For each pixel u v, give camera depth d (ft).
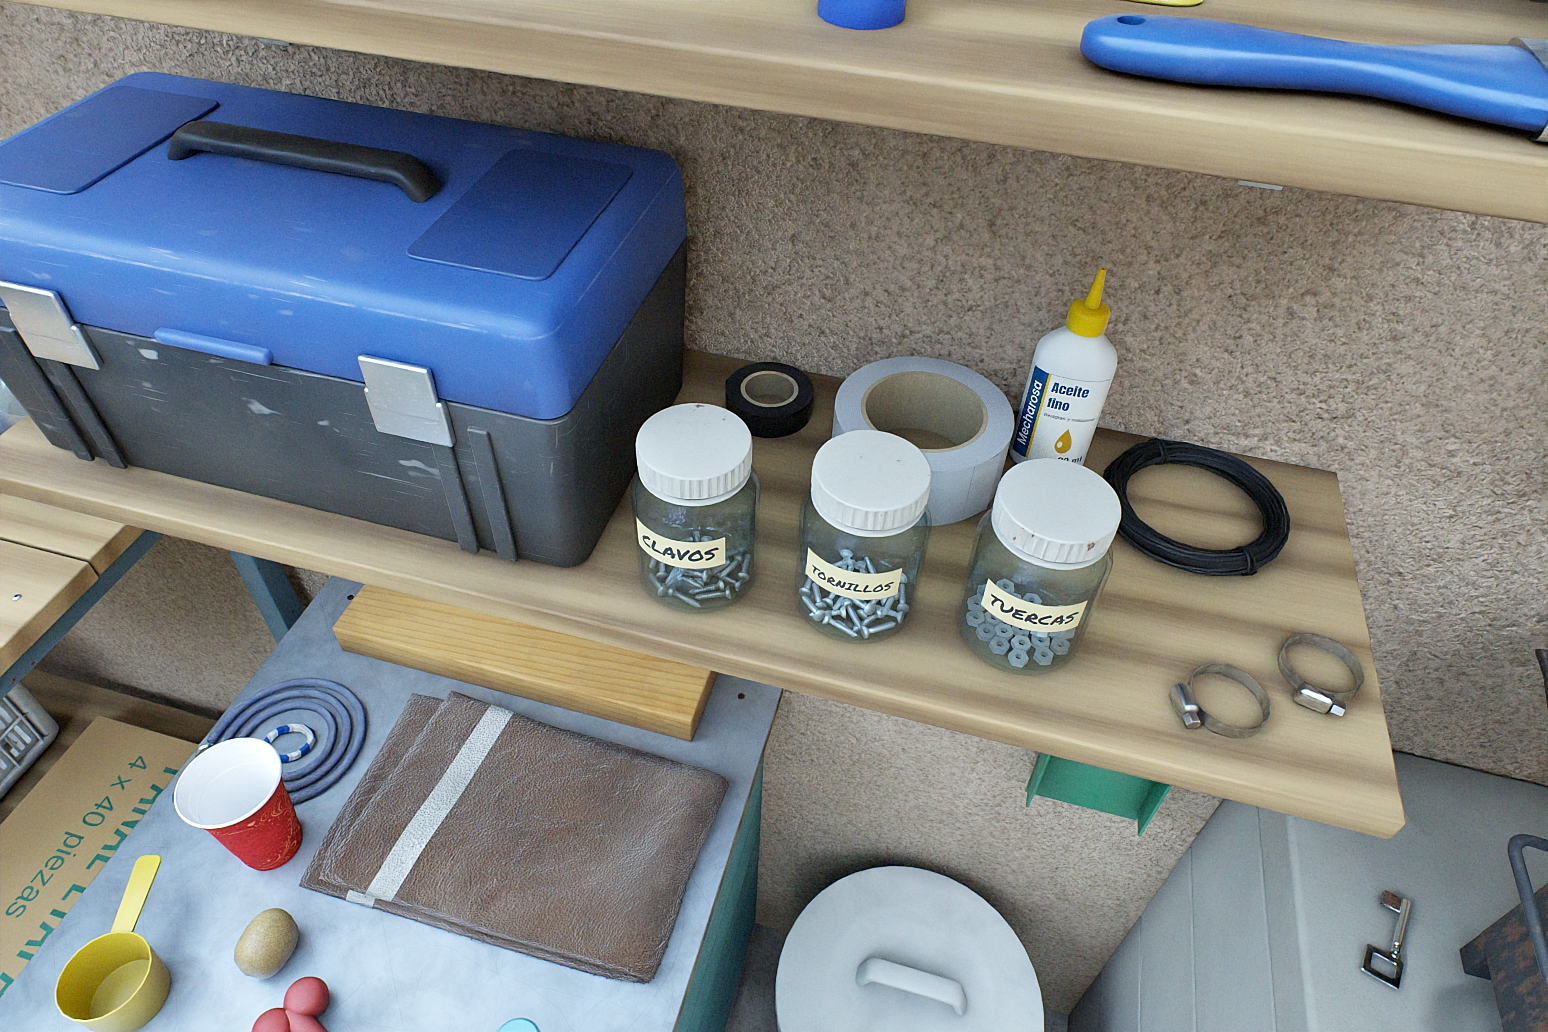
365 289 1.597
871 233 2.138
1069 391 2.012
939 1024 3.391
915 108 1.039
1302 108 0.984
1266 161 0.980
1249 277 1.977
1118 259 2.026
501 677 3.160
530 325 1.546
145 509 2.039
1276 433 2.201
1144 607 1.922
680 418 1.750
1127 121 0.990
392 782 2.909
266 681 3.237
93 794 4.343
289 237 1.695
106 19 2.299
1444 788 2.685
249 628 4.188
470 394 1.651
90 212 1.737
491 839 2.798
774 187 2.126
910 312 2.246
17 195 1.772
